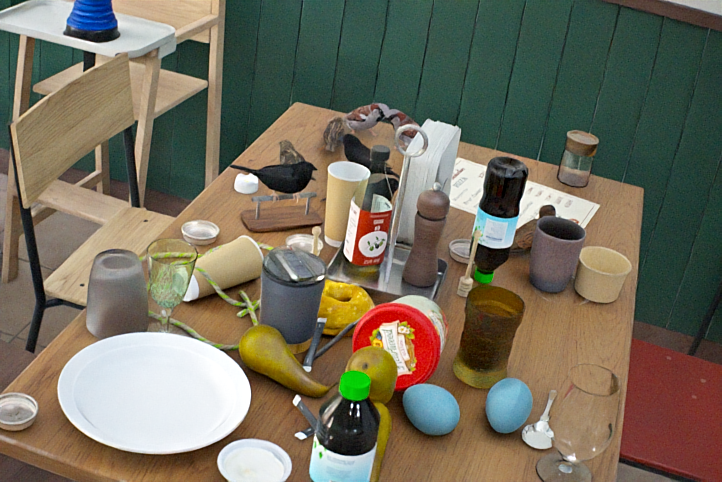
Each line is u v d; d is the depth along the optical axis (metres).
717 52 2.517
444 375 1.402
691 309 2.843
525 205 1.905
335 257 1.587
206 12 2.683
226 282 1.478
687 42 2.530
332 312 1.423
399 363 1.306
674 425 1.868
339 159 1.966
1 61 3.144
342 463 1.036
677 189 2.707
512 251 1.698
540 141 2.763
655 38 2.550
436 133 1.694
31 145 1.853
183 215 1.688
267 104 2.947
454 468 1.234
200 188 3.134
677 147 2.667
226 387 1.282
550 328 1.545
